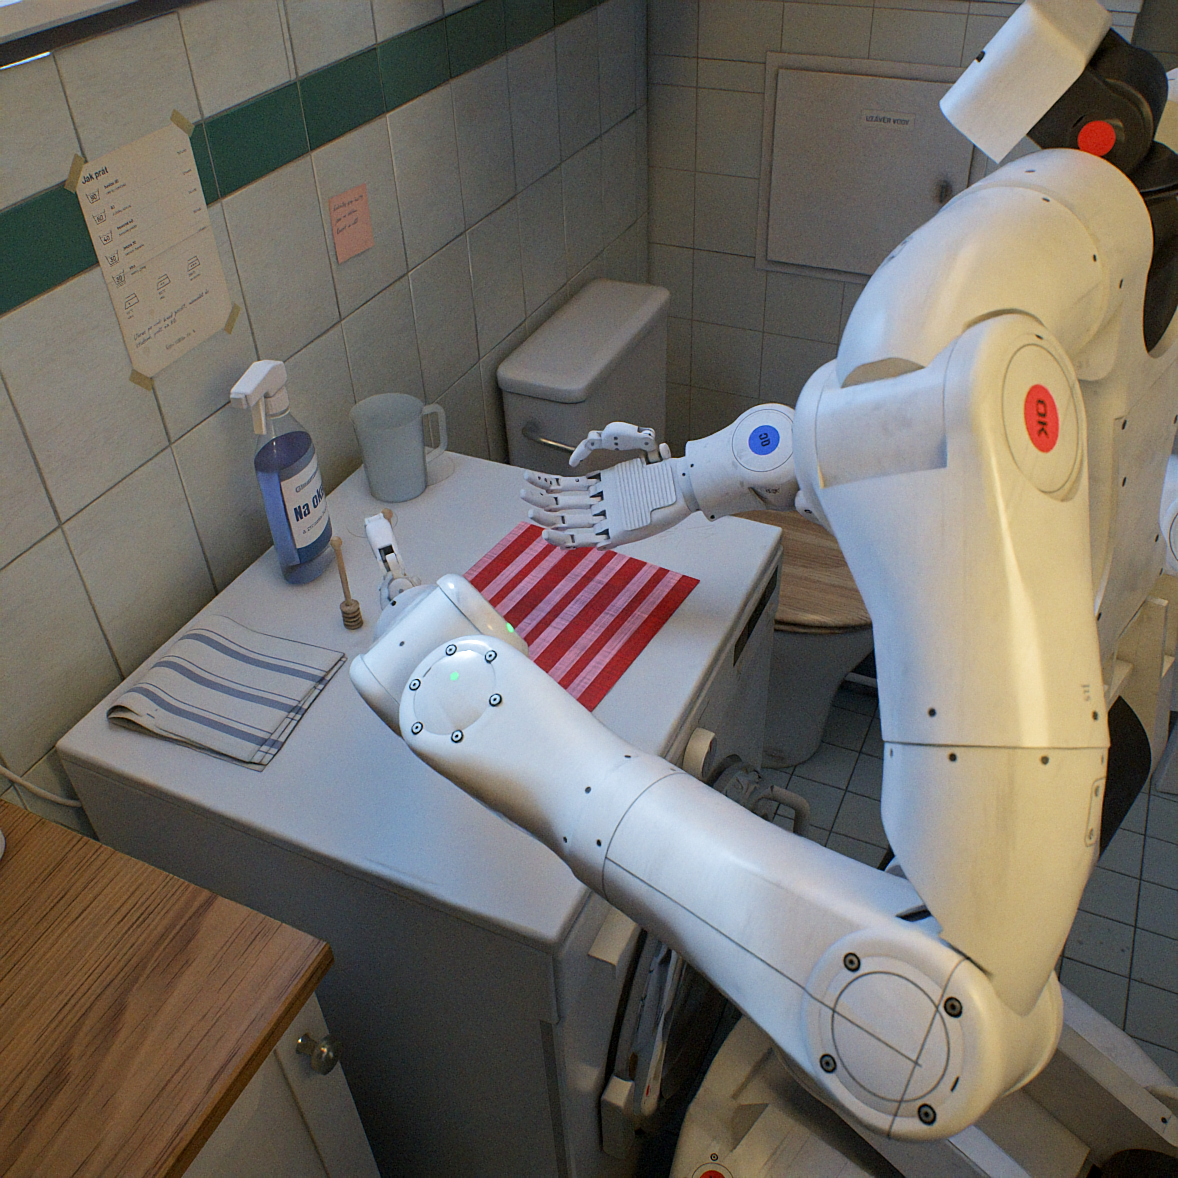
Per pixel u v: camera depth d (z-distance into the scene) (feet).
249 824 3.178
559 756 1.970
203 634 3.723
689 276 7.236
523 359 5.700
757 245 6.897
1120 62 1.948
